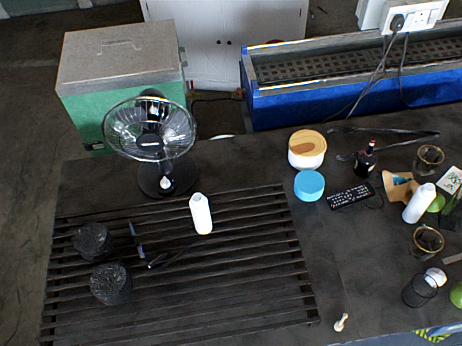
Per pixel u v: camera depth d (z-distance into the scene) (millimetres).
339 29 3105
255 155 1366
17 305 1902
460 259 1108
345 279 1089
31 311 1882
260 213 1158
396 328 1007
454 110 1448
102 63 1480
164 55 1491
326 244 1154
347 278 1091
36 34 3261
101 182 1328
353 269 1105
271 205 1243
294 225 1196
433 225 1175
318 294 1068
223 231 1136
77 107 1494
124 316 1057
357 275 1094
